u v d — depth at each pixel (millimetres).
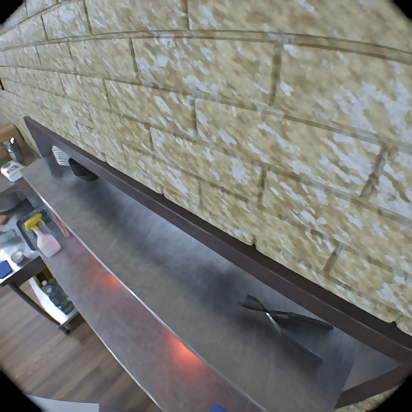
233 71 238
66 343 1670
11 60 739
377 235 229
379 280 254
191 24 237
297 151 240
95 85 434
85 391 1419
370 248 242
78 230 689
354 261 265
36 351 1606
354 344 421
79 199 800
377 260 251
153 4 251
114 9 293
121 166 560
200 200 420
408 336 258
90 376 1498
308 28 173
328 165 226
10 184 1080
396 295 248
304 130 224
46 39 474
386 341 266
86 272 1110
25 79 725
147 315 946
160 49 283
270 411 351
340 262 281
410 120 160
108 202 781
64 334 1724
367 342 291
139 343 861
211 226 424
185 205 455
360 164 204
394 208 204
